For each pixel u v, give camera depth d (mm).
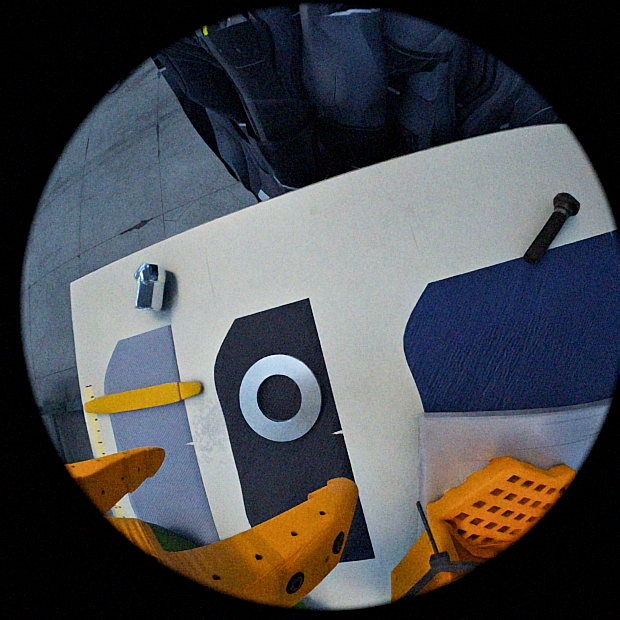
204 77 198
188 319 194
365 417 165
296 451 169
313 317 177
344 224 182
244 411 173
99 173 1240
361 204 181
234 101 225
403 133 268
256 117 200
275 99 179
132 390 191
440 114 228
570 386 144
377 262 175
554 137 163
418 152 179
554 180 160
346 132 253
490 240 164
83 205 1232
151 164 1170
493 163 169
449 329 162
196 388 182
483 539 116
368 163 296
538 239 150
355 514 157
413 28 153
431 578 77
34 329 1213
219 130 317
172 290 199
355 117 228
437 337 162
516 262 159
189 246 201
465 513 120
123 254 1132
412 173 178
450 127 248
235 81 171
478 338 158
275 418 174
